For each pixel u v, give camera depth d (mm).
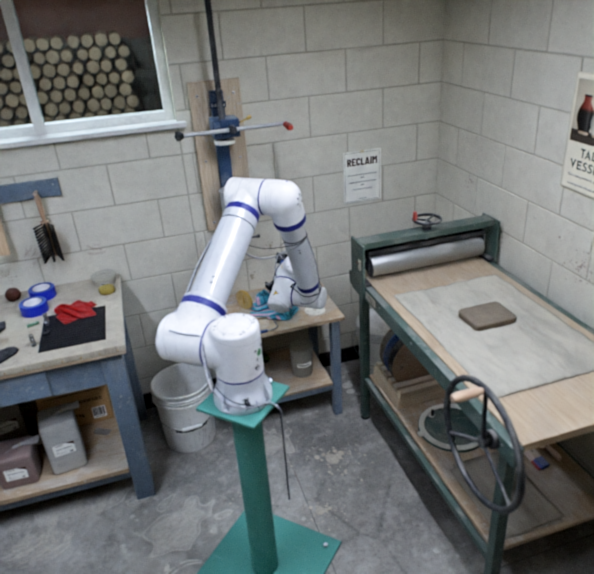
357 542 2432
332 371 3042
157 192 2809
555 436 1718
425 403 2761
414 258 2661
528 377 1960
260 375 1874
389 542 2423
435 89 3024
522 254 2625
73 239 2782
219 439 3041
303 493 2685
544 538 2397
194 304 1902
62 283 2856
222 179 2803
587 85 2075
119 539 2515
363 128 2993
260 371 1870
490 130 2682
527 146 2453
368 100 2938
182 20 2526
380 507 2588
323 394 3326
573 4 2068
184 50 2579
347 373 3492
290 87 2791
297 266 2359
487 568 2035
